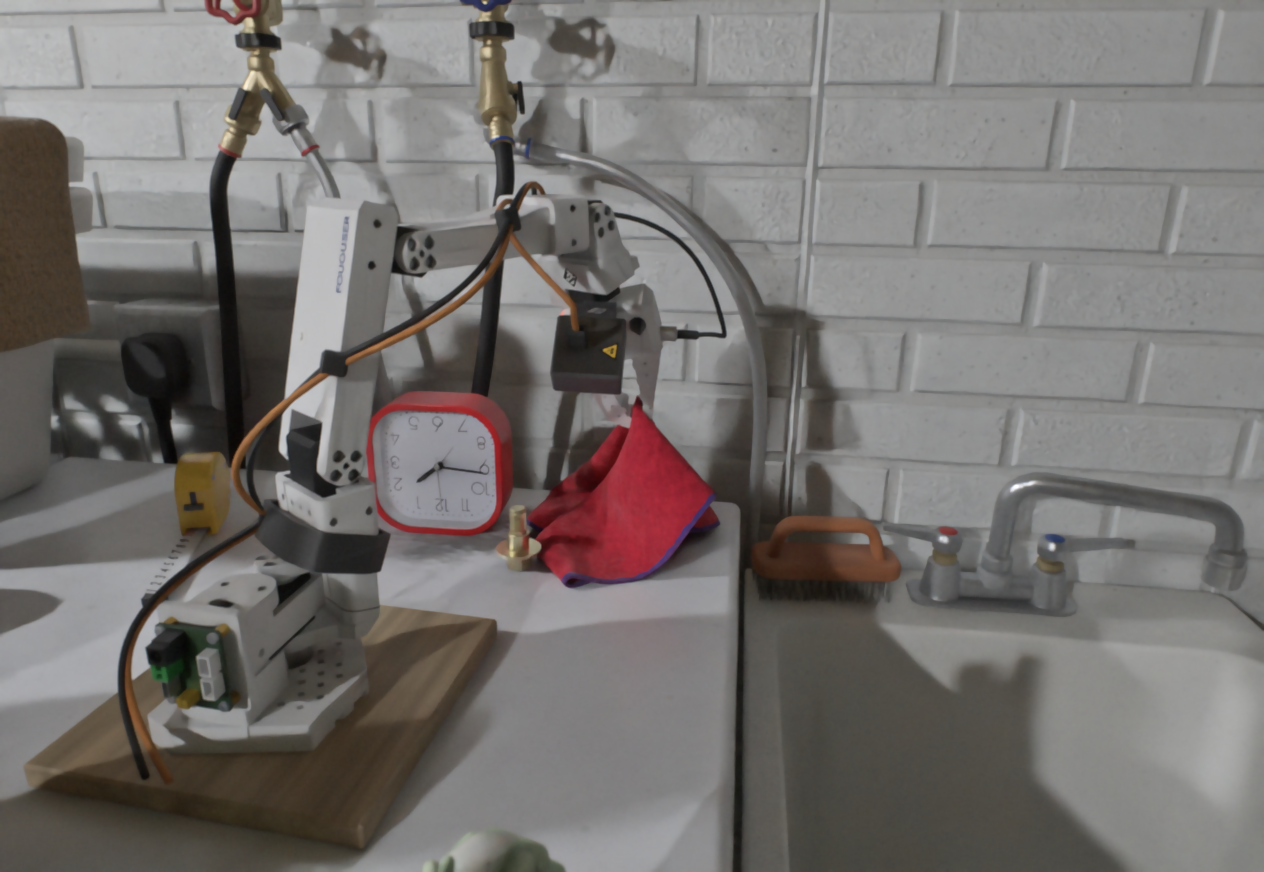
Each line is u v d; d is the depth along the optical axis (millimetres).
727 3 782
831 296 844
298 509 426
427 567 607
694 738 428
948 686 788
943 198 800
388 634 494
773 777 584
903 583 862
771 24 778
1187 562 870
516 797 386
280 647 413
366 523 430
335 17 841
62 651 496
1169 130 754
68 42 886
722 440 908
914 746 805
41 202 644
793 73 788
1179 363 813
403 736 406
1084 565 888
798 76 788
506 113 722
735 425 901
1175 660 750
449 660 469
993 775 799
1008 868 817
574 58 814
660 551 590
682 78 804
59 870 342
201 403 921
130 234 947
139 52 878
